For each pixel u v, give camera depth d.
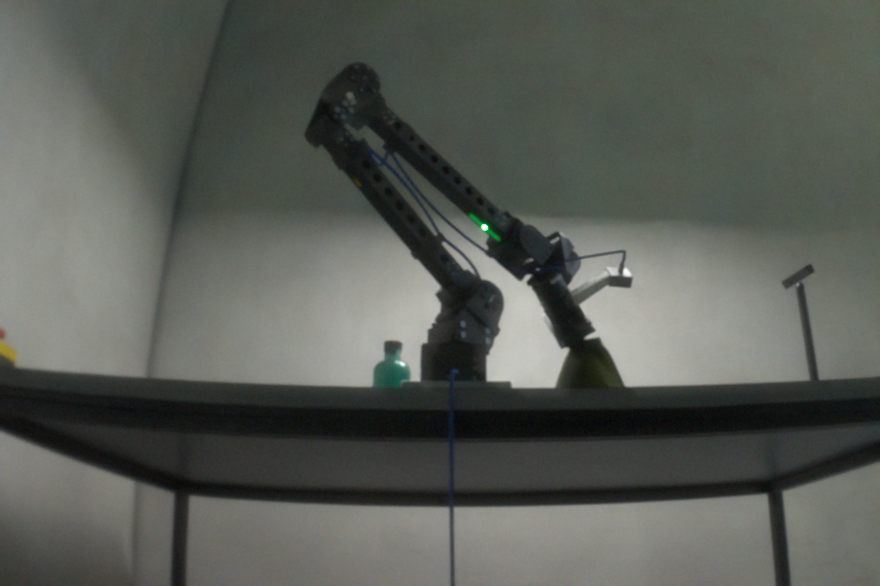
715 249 2.844
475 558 2.242
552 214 2.813
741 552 2.355
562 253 1.311
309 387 0.965
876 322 2.804
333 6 3.118
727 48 3.310
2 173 1.408
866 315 2.811
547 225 2.790
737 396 1.033
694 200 2.927
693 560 2.325
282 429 0.944
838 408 1.053
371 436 0.957
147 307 2.343
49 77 1.599
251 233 2.611
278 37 3.009
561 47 3.174
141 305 2.291
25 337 1.523
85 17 1.760
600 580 2.262
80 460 1.354
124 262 2.151
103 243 1.993
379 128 1.135
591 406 1.003
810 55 3.374
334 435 0.951
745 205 2.951
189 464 1.565
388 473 1.617
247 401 0.944
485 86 3.029
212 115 2.801
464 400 0.985
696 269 2.795
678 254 2.813
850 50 3.435
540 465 1.530
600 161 2.945
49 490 1.574
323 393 0.964
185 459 1.487
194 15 2.656
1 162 1.401
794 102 3.228
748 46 3.336
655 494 2.142
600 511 2.361
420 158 1.162
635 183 2.923
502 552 2.262
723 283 2.785
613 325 2.653
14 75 1.423
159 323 2.412
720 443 1.369
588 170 2.919
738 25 3.387
